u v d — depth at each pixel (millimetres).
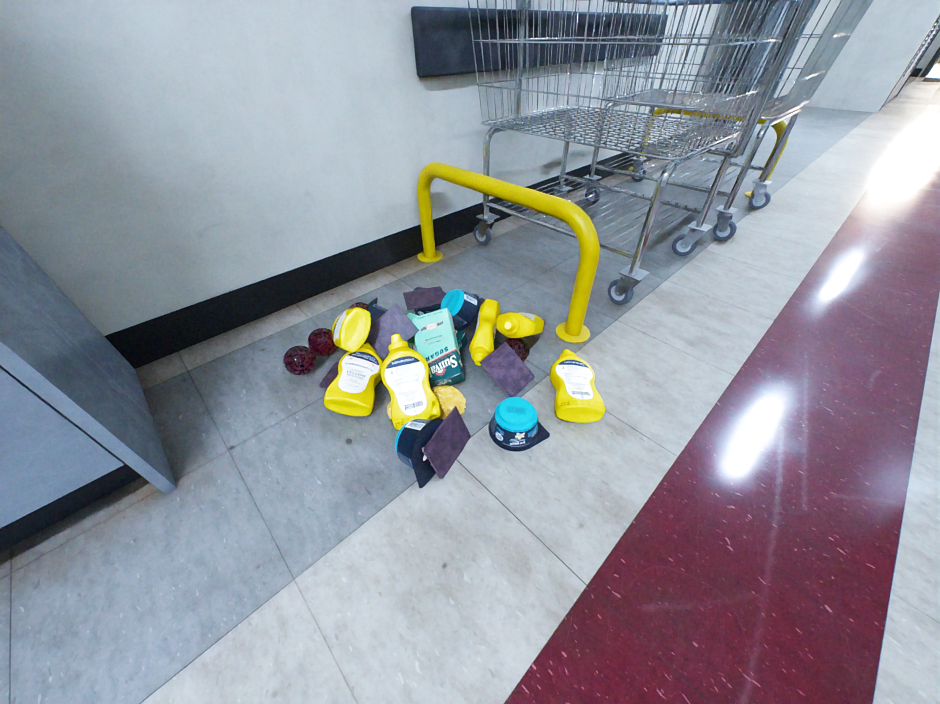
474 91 1128
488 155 1115
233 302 936
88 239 700
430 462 612
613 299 1037
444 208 1272
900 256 1242
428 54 947
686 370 837
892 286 1100
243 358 881
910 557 539
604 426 721
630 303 1043
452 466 658
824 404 758
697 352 883
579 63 1384
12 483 467
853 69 3291
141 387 810
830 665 448
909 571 525
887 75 3173
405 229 1198
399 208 1146
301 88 818
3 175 596
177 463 667
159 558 546
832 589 509
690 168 2042
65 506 585
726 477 637
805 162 2113
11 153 591
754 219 1492
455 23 957
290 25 753
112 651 465
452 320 845
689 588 511
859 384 800
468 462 664
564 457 670
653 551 548
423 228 1182
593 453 675
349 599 505
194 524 584
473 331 946
